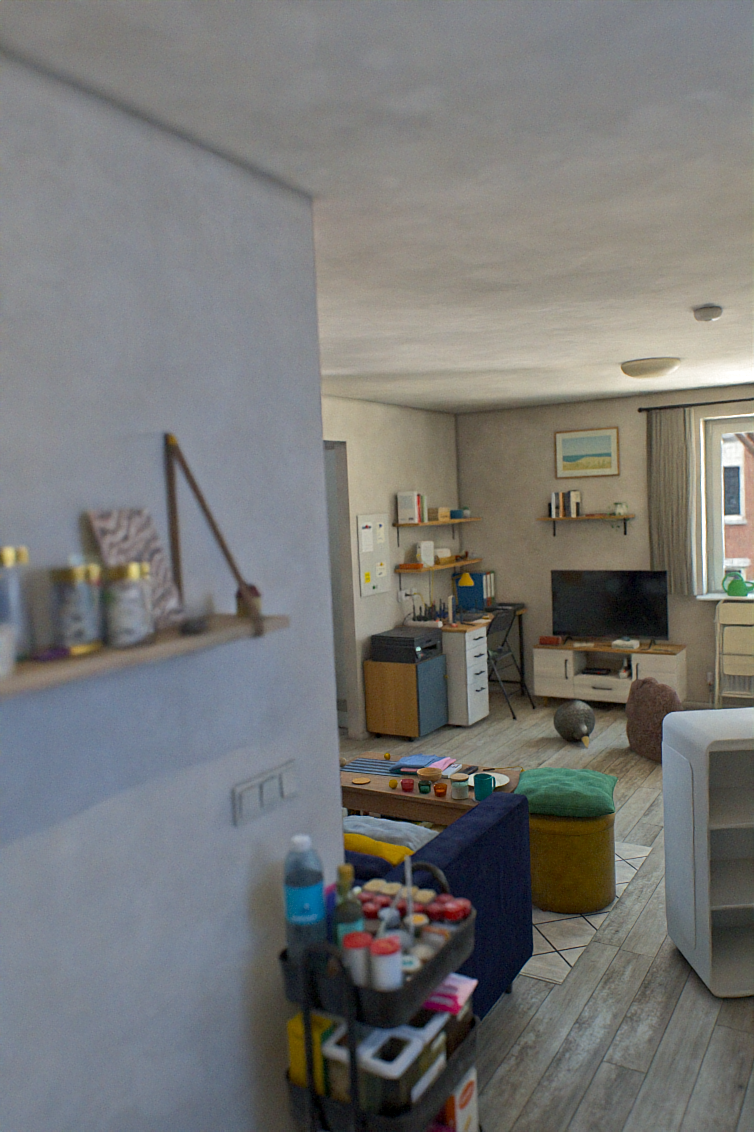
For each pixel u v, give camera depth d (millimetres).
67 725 1470
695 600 6612
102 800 1534
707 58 1489
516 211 2244
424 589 7030
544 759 5557
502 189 2079
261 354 1916
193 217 1732
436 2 1284
